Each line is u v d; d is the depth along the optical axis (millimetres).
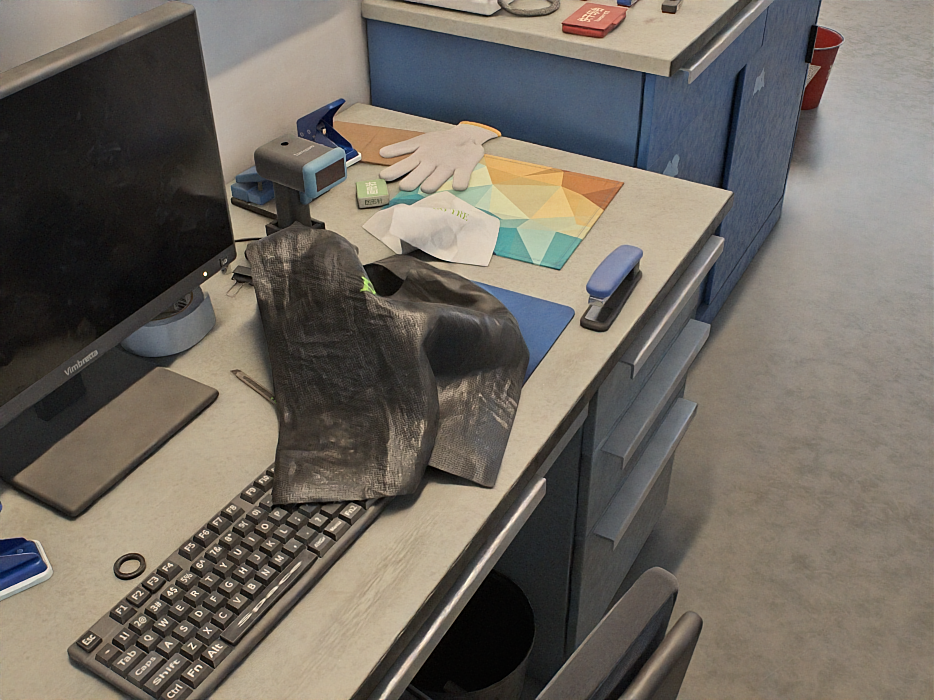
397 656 891
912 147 3303
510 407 1114
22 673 851
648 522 1819
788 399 2287
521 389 1140
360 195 1475
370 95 1835
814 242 2829
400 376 1041
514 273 1340
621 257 1267
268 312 1122
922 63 3888
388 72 1773
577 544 1470
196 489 1026
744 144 2276
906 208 2979
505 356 1132
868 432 2195
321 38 1659
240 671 852
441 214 1354
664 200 1493
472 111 1727
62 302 990
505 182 1537
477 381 1121
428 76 1734
